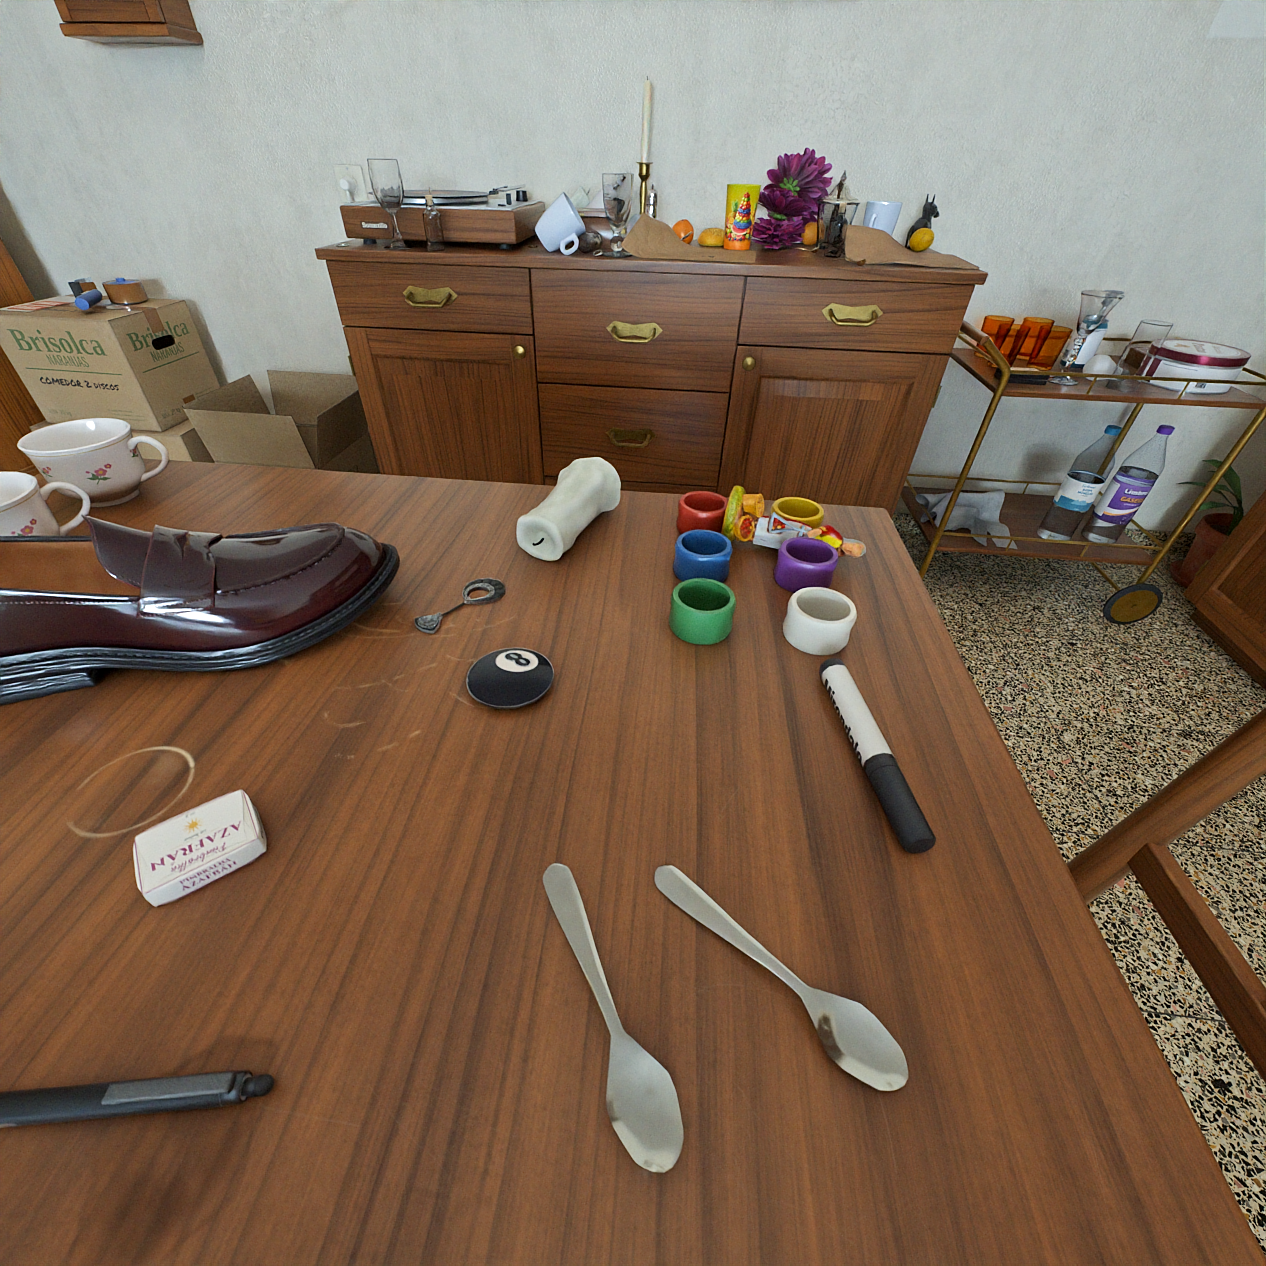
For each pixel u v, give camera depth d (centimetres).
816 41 135.1
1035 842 30.4
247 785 32.3
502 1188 19.9
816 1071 22.6
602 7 135.6
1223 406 133.7
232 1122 21.2
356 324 144.9
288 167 162.3
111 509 56.2
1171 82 132.8
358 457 198.5
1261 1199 76.4
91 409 177.1
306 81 150.1
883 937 26.6
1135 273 155.6
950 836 30.6
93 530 34.7
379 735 35.2
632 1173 20.3
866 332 133.2
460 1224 19.3
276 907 27.2
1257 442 178.4
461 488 61.0
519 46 141.4
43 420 188.8
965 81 136.5
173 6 139.3
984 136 142.1
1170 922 48.8
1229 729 140.0
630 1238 19.1
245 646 38.8
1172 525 197.8
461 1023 23.7
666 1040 23.4
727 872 28.9
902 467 151.9
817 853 29.7
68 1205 19.5
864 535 54.8
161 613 36.0
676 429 152.4
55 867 28.5
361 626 43.2
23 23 149.3
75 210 175.2
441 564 49.8
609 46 139.6
